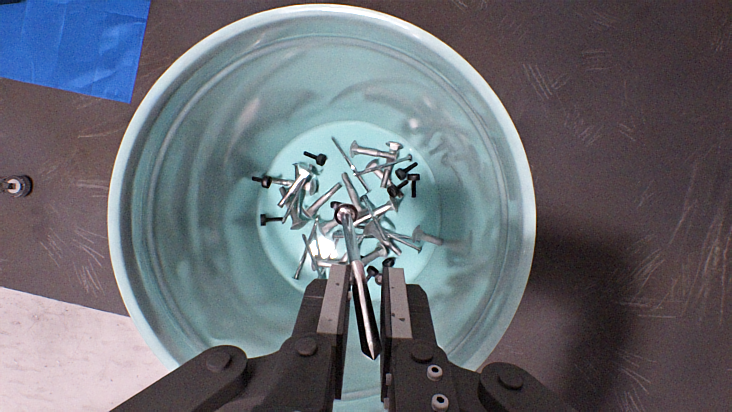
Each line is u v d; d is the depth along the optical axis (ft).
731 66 1.713
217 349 0.292
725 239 1.725
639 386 1.759
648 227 1.746
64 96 1.919
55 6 1.910
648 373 1.755
